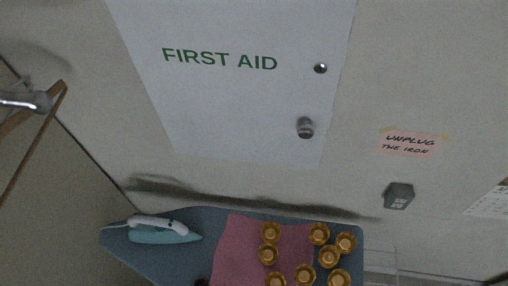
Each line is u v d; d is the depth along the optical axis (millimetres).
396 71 703
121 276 1598
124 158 1244
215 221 1325
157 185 1412
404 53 661
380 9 590
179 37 519
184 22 494
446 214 1237
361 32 636
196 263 1236
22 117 681
